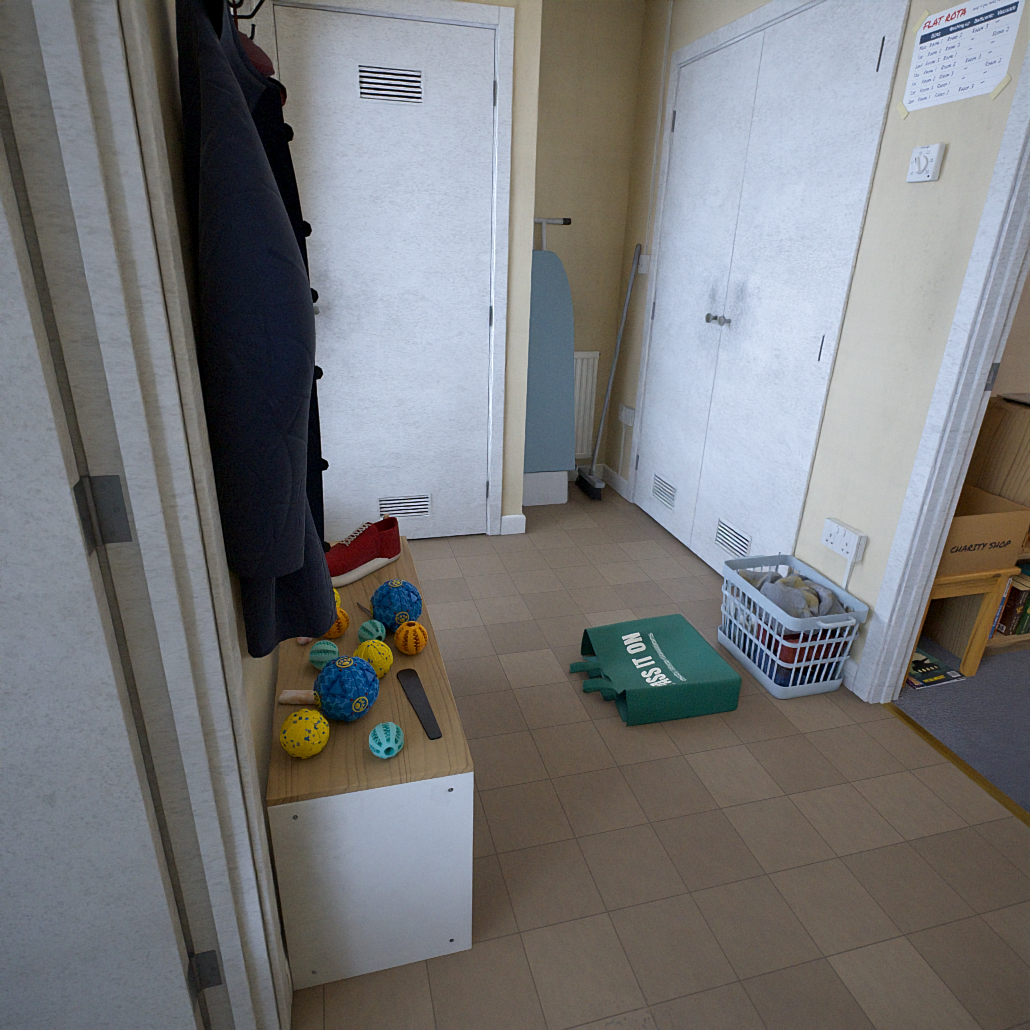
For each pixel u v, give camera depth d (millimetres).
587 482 3654
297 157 2384
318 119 2358
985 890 1455
